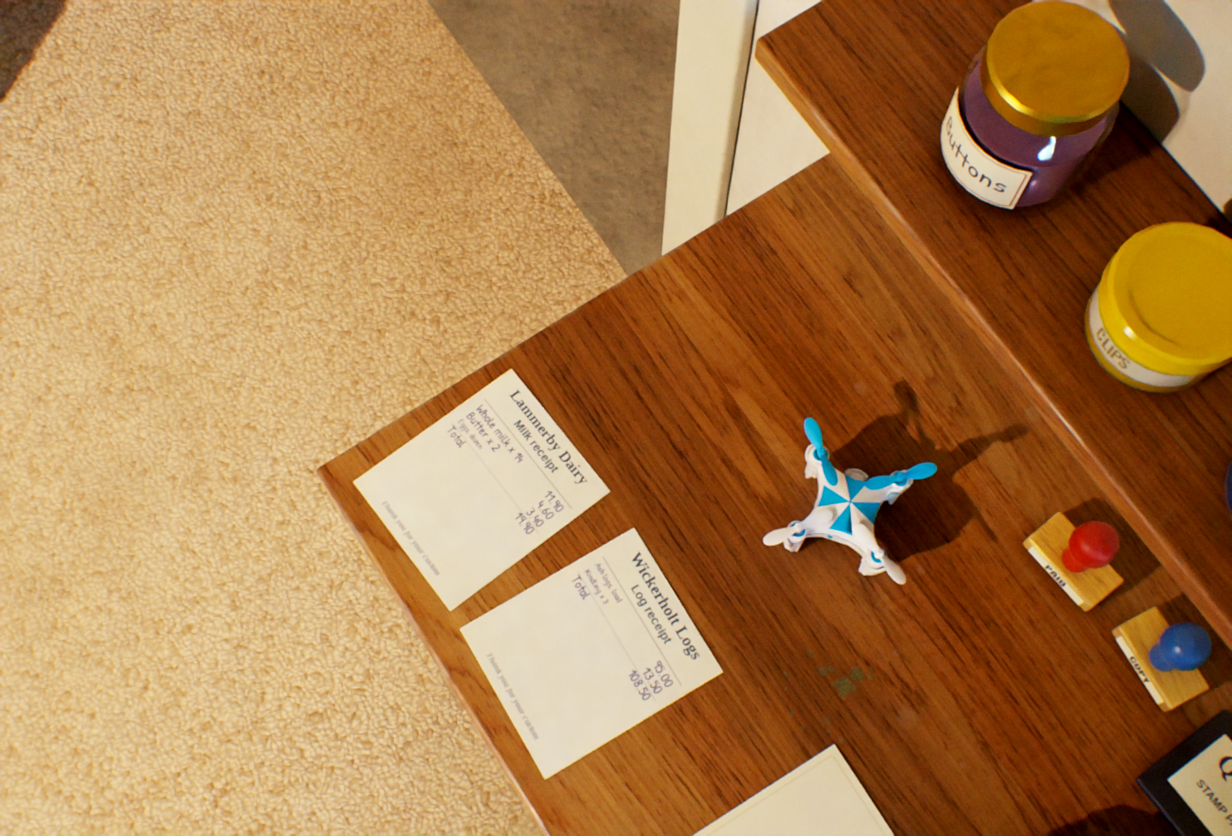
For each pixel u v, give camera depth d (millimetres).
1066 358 737
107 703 1701
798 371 1010
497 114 1930
